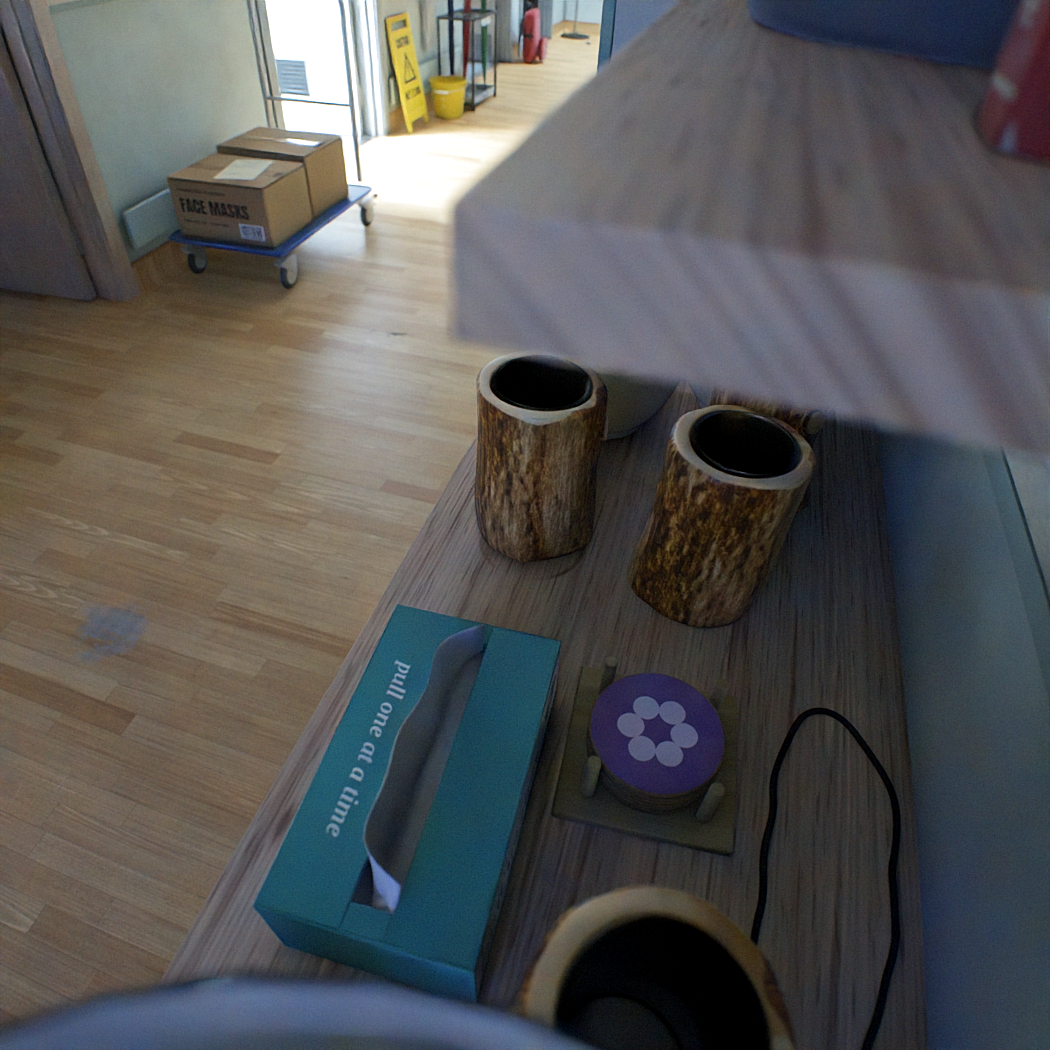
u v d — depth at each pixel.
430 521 0.680
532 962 0.273
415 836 0.413
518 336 0.117
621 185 0.111
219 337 2.349
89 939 1.042
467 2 4.350
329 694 0.539
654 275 0.103
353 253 2.862
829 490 0.735
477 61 5.745
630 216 0.102
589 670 0.553
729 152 0.128
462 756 0.424
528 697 0.455
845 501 0.724
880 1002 0.394
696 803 0.477
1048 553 0.396
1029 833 0.346
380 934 0.350
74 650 1.428
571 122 0.138
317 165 2.607
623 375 0.684
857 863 0.458
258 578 1.592
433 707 0.443
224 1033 0.109
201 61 2.562
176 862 1.136
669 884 0.446
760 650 0.583
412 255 2.863
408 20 3.939
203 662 1.423
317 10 3.622
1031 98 0.132
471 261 0.110
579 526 0.625
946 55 0.218
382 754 0.422
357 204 2.962
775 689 0.556
